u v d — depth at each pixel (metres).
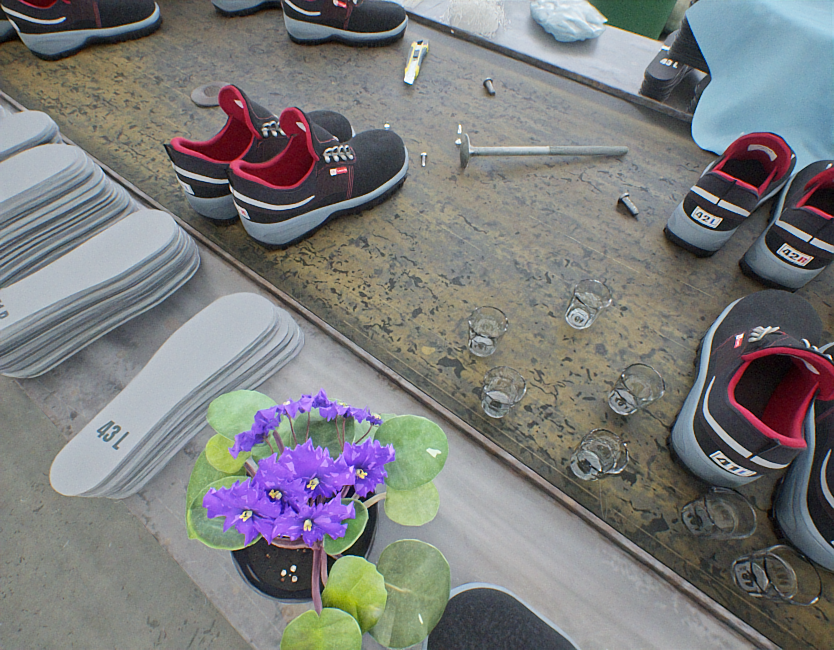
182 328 0.506
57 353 0.517
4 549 1.084
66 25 0.899
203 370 0.477
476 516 0.450
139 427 0.441
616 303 0.606
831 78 0.713
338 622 0.289
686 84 0.932
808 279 0.589
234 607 0.403
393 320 0.582
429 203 0.709
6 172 0.552
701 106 0.824
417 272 0.628
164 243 0.519
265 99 0.863
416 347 0.559
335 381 0.531
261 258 0.636
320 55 0.964
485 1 1.137
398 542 0.317
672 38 0.931
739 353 0.454
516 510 0.454
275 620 0.398
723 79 0.819
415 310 0.591
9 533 1.103
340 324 0.576
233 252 0.641
